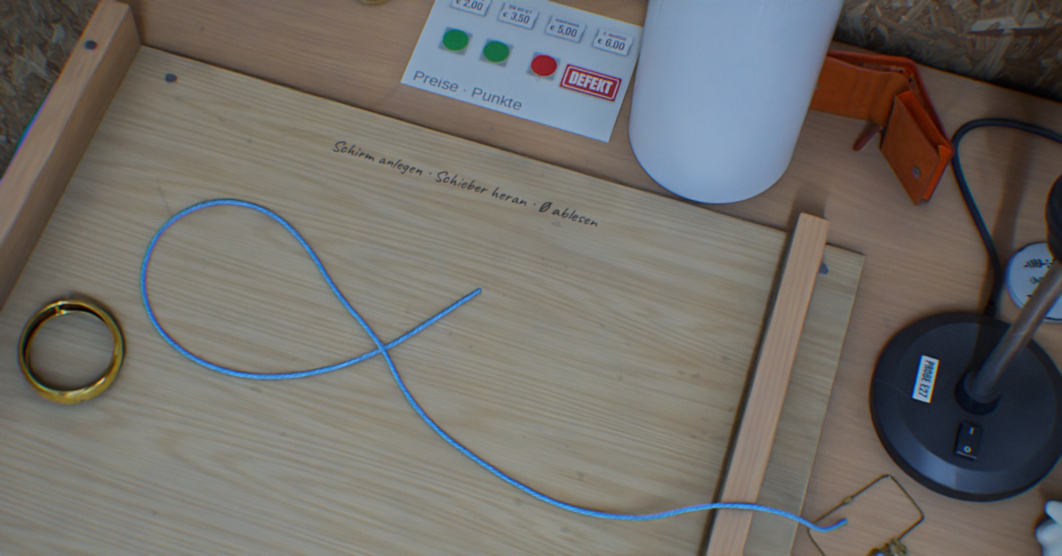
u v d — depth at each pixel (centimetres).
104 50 104.8
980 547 97.1
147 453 97.0
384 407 98.8
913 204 107.9
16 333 100.3
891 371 100.2
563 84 111.2
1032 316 88.5
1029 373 100.2
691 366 100.6
